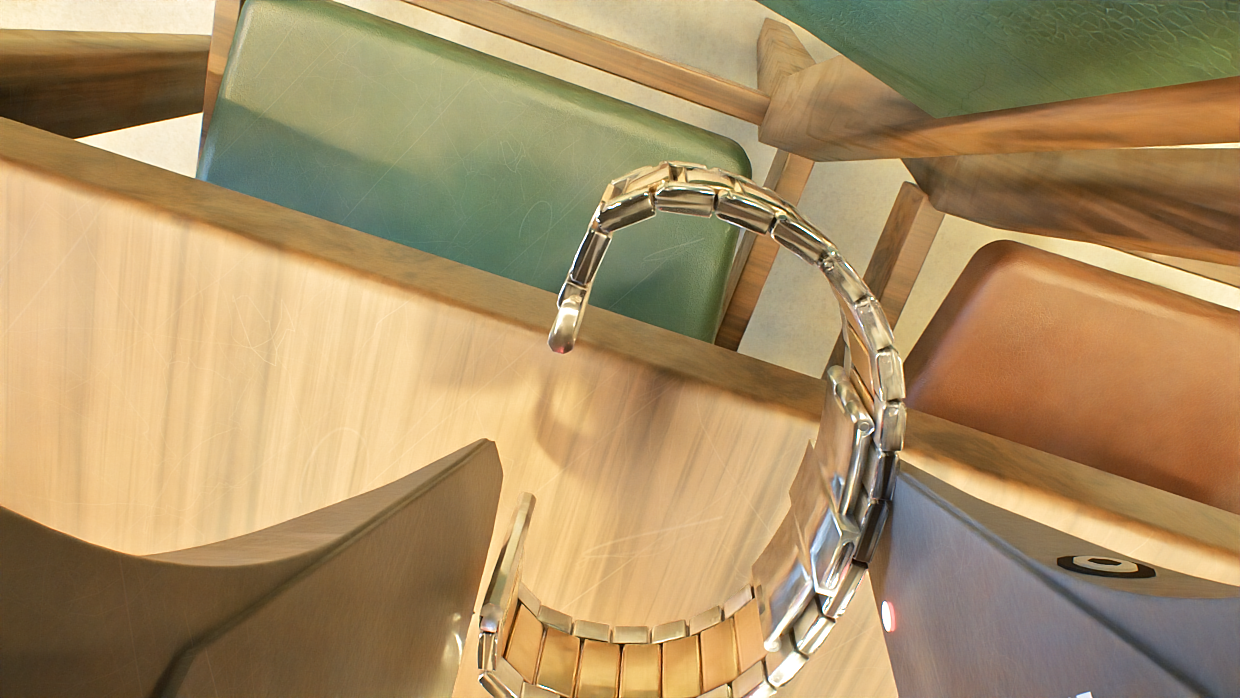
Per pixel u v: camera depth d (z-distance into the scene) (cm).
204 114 52.1
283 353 19.5
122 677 5.5
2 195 18.7
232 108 46.8
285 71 45.7
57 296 19.5
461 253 48.7
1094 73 12.6
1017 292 46.3
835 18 17.9
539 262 48.4
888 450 11.9
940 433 20.4
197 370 19.9
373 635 9.5
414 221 48.2
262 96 46.3
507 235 48.0
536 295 20.7
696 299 48.3
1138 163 29.3
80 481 21.5
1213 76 10.5
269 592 7.3
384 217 48.3
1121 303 46.0
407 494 10.7
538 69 88.4
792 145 42.5
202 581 6.3
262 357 19.6
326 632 8.3
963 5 13.2
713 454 19.4
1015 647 8.3
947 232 90.6
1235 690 5.3
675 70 48.4
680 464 19.6
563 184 46.5
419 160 46.8
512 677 14.2
